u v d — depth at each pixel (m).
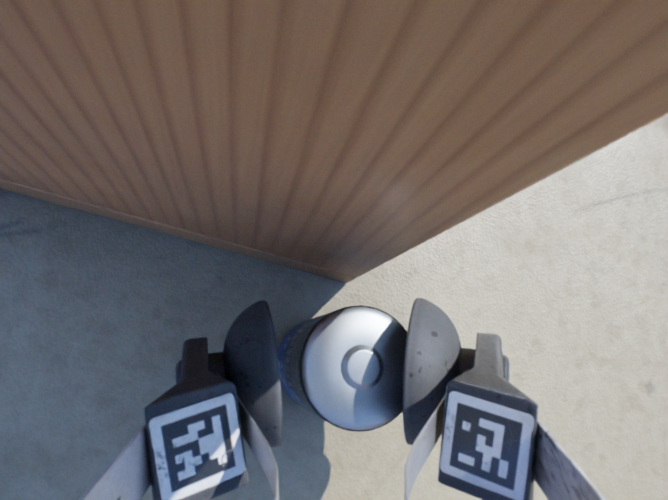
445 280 0.214
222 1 0.057
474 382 0.111
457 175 0.086
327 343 0.138
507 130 0.069
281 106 0.077
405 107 0.070
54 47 0.076
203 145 0.099
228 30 0.062
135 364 0.181
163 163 0.115
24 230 0.181
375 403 0.137
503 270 0.221
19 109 0.103
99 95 0.088
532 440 0.102
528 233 0.227
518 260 0.223
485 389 0.108
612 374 0.223
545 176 0.080
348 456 0.191
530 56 0.055
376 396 0.138
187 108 0.085
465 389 0.111
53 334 0.177
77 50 0.075
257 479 0.183
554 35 0.051
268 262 0.198
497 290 0.218
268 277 0.197
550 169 0.077
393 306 0.206
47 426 0.171
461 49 0.056
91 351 0.178
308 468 0.187
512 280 0.221
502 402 0.106
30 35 0.074
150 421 0.103
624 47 0.050
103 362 0.179
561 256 0.229
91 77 0.082
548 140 0.070
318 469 0.188
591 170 0.241
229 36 0.063
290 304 0.197
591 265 0.231
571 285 0.227
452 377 0.131
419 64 0.060
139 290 0.186
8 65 0.085
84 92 0.089
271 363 0.127
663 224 0.245
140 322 0.184
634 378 0.225
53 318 0.178
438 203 0.100
